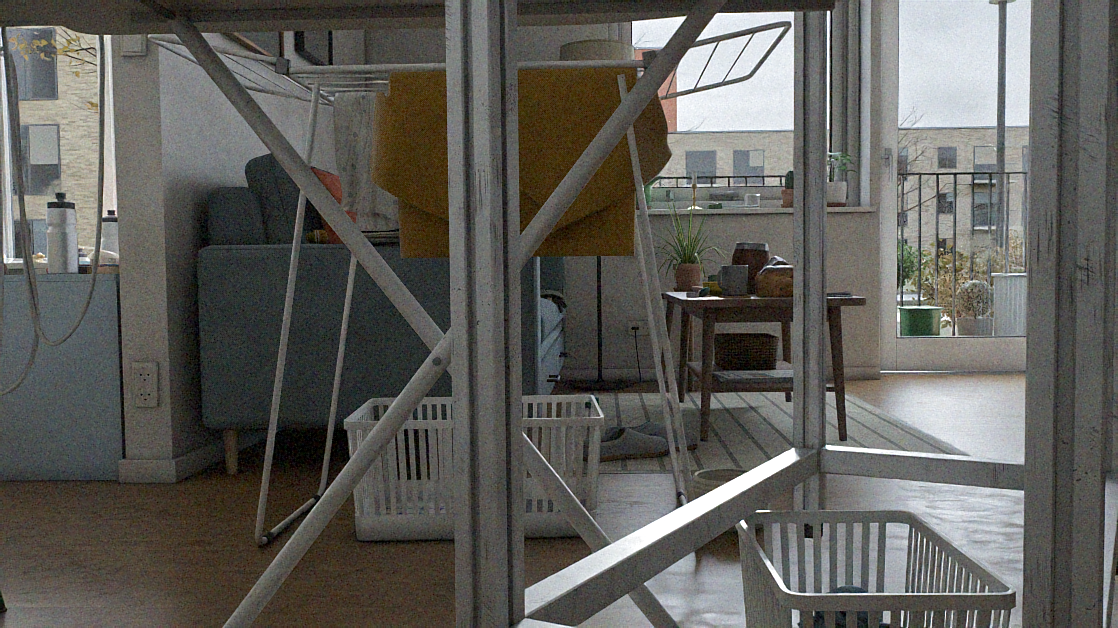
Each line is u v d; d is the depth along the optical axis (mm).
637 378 4756
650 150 1897
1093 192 553
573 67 1813
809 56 1504
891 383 4557
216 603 1625
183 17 1212
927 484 2447
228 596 1659
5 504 2347
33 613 1587
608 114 1863
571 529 1993
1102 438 558
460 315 768
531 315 2567
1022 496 2309
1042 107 563
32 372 2601
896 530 2025
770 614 1133
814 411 1522
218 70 1210
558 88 1867
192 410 2703
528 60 4708
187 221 2682
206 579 1753
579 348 4773
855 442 3013
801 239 1518
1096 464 560
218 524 2137
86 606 1618
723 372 3372
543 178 1878
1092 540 563
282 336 1903
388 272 1218
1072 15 560
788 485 1399
